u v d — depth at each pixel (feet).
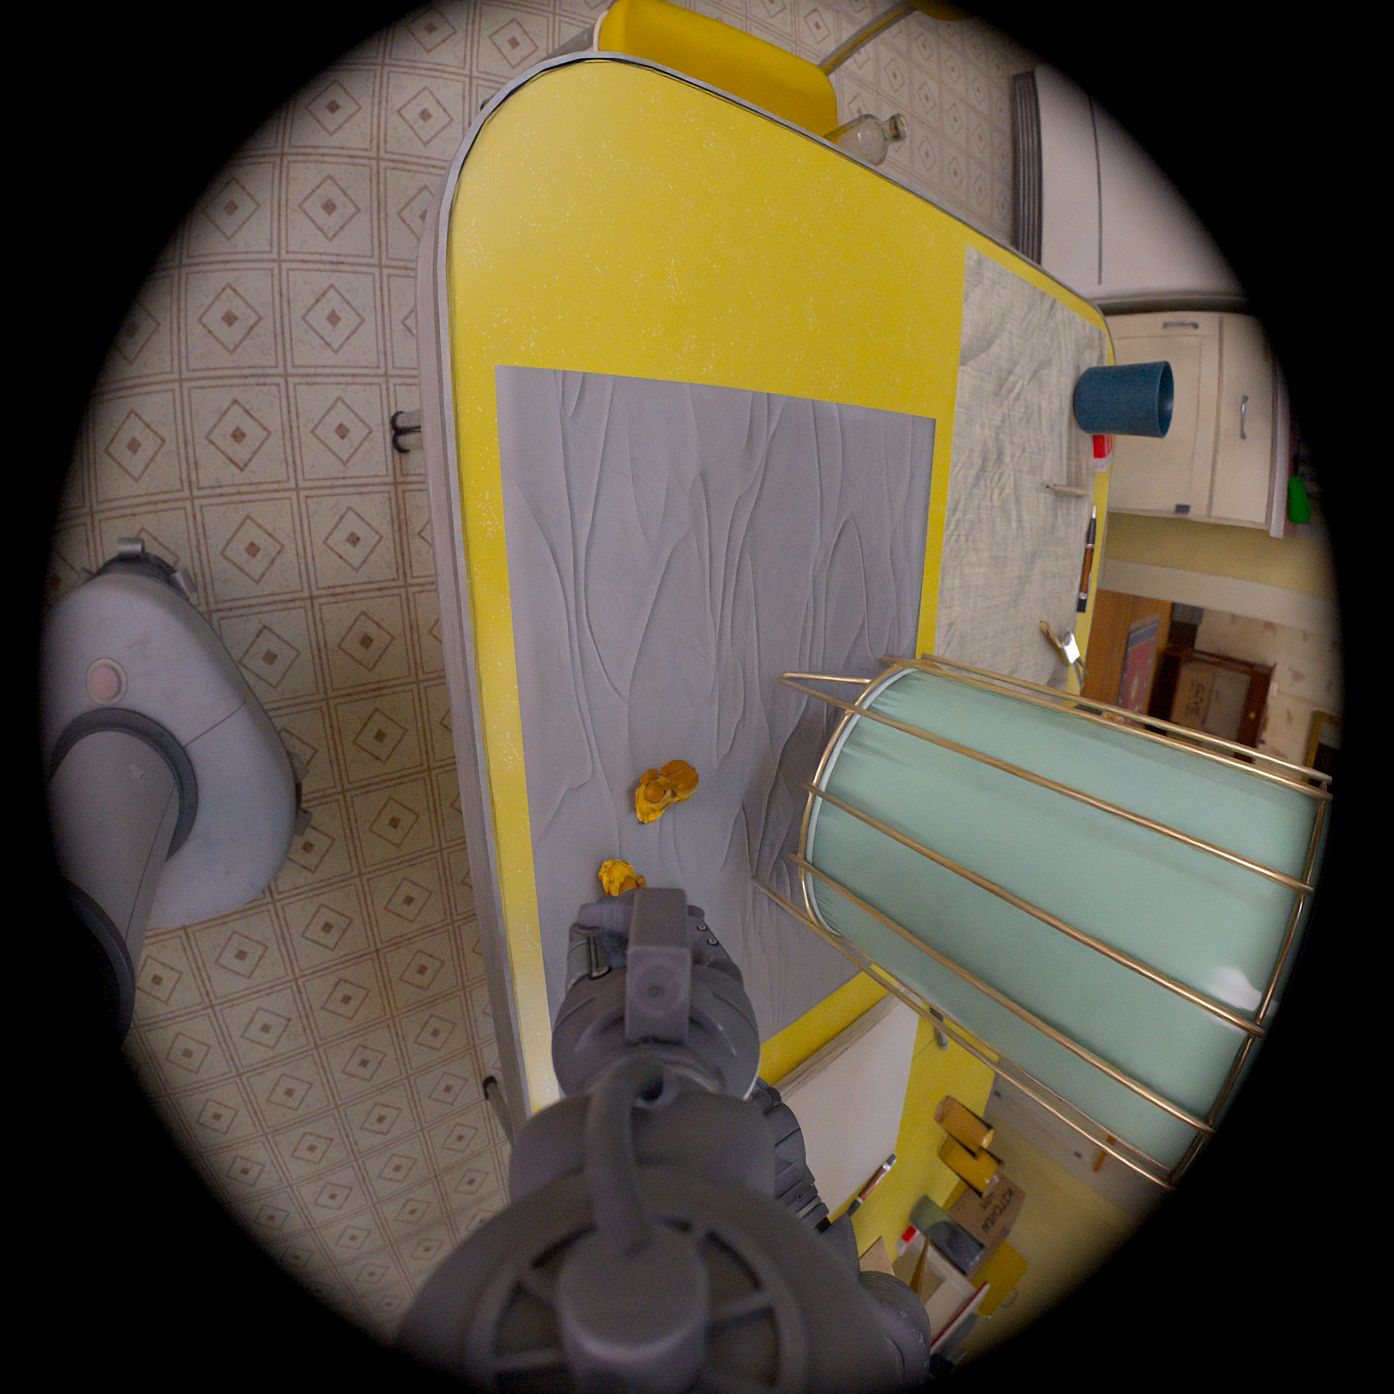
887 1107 2.403
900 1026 2.262
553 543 1.064
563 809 1.199
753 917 1.643
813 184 1.223
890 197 1.367
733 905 1.577
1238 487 4.622
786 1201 0.850
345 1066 3.497
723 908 1.555
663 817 1.363
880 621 1.694
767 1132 0.331
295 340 2.583
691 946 0.595
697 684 1.332
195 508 2.490
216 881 2.167
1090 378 2.058
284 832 2.310
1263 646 11.183
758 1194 0.246
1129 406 1.950
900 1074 2.392
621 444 1.100
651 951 0.411
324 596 2.930
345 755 3.158
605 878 1.249
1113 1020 0.792
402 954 3.593
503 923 1.171
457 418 0.919
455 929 3.781
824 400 1.381
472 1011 3.985
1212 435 4.731
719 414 1.205
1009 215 5.722
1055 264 5.367
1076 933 0.823
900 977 1.220
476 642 1.019
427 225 0.938
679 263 1.084
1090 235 5.010
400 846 3.451
